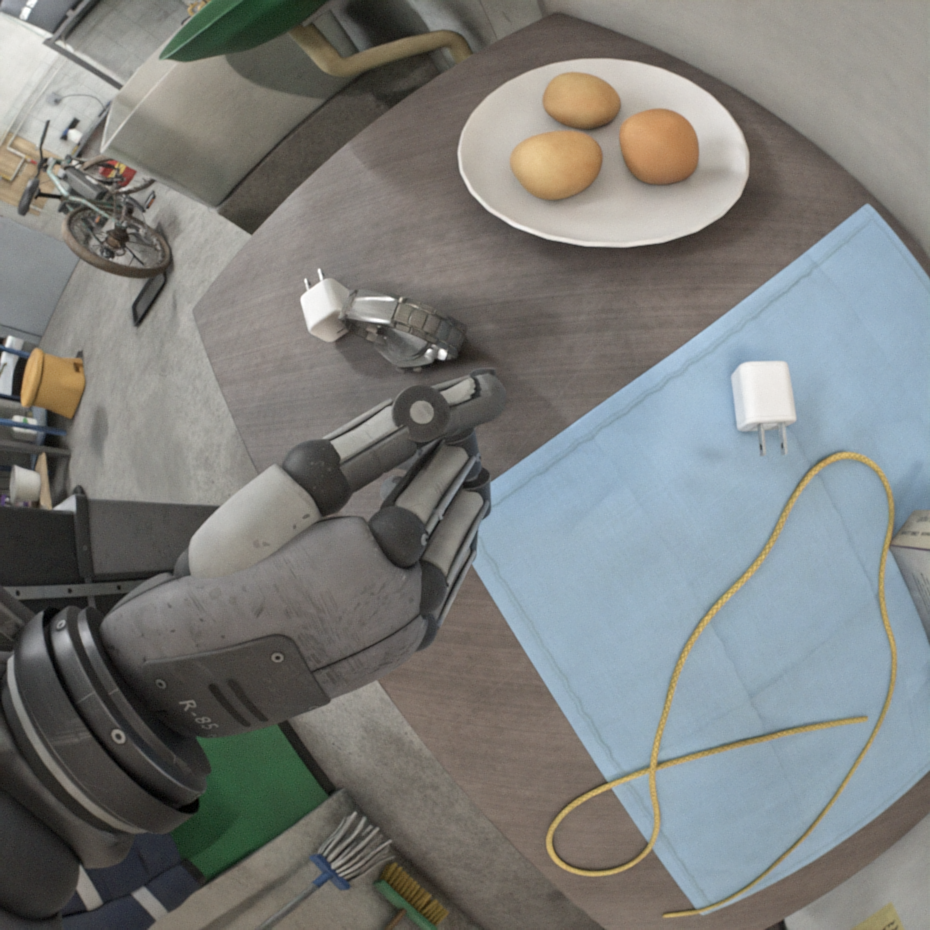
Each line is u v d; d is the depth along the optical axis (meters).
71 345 2.158
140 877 0.357
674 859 0.182
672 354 0.229
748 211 0.216
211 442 1.384
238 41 0.243
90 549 0.308
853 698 0.162
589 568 0.233
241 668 0.079
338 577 0.088
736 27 0.156
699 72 0.229
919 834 0.239
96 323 1.989
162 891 0.364
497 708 0.241
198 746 0.090
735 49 0.179
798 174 0.201
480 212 0.280
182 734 0.083
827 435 0.192
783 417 0.177
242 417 0.334
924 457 0.162
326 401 0.304
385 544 0.095
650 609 0.219
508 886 0.870
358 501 0.287
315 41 0.328
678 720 0.203
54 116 1.340
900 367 0.172
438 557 0.113
